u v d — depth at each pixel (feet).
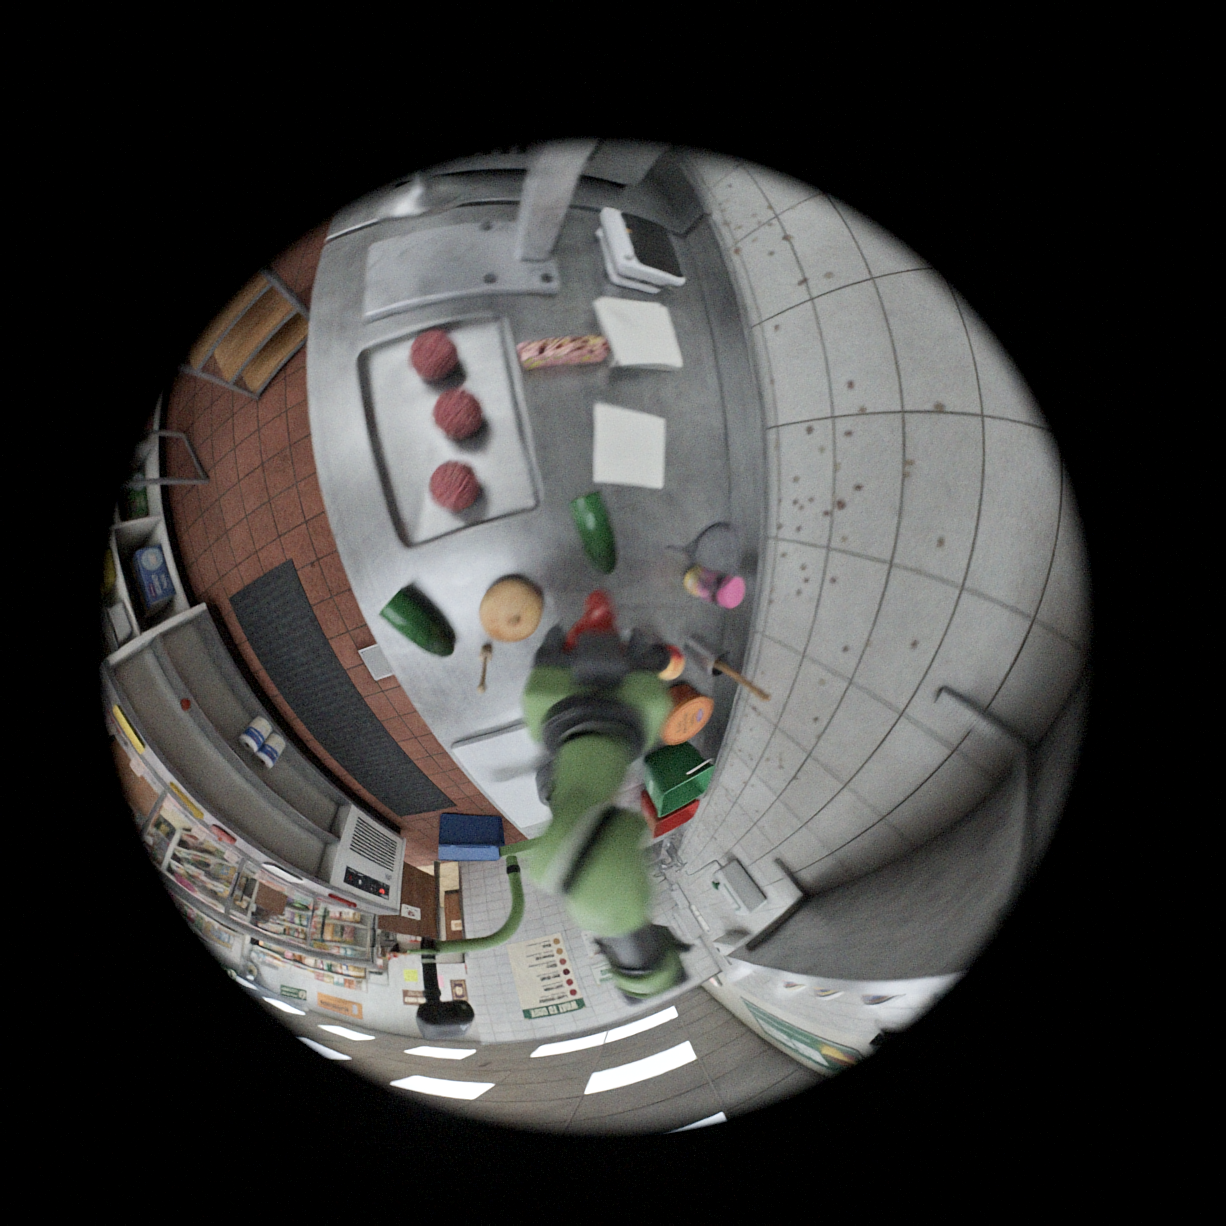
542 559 1.132
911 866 0.374
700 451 1.145
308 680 2.981
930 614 0.503
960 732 0.369
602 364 0.794
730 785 2.203
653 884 0.278
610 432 0.966
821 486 0.820
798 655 1.253
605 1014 2.374
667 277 0.483
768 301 0.449
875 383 0.350
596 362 0.783
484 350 0.608
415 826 5.464
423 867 6.659
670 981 0.230
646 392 0.916
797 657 1.263
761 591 1.418
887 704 0.737
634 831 0.262
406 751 4.389
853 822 0.878
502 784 1.597
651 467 1.105
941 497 0.338
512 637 1.059
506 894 5.943
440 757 4.771
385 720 3.944
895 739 0.688
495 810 6.213
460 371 0.624
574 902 0.208
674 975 0.242
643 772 2.177
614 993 2.964
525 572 1.129
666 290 0.584
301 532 2.179
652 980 0.217
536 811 1.893
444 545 0.943
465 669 1.214
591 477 1.041
